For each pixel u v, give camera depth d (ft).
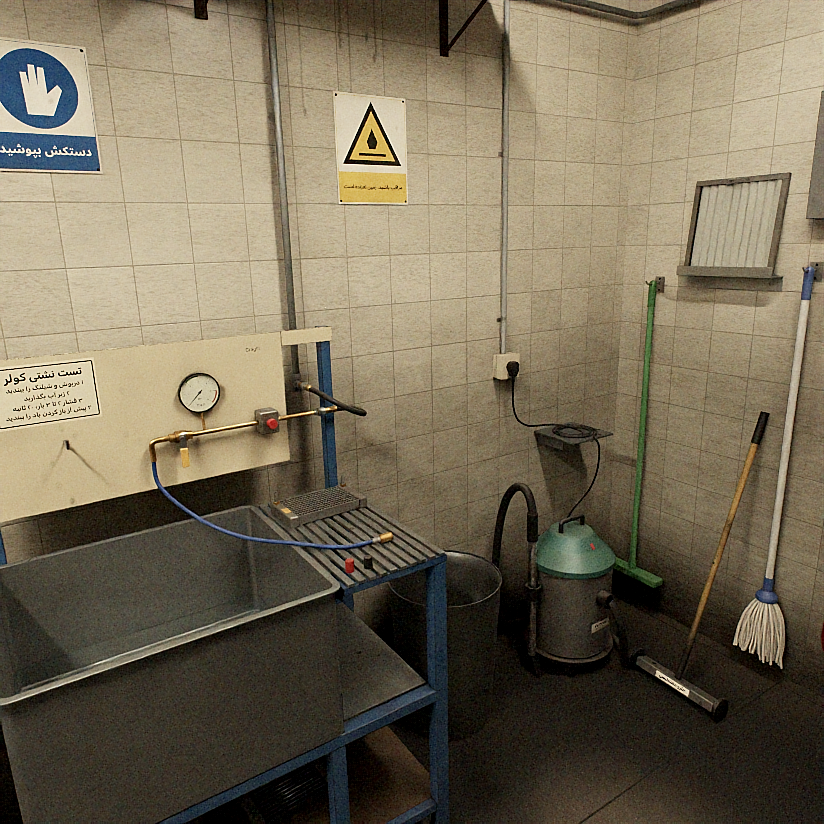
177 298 5.502
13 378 4.576
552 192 7.563
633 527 8.797
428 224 6.722
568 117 7.469
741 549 7.739
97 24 4.803
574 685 7.515
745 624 7.526
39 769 3.505
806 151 6.454
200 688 3.936
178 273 5.466
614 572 9.328
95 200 5.023
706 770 6.275
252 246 5.764
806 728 6.768
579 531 7.581
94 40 4.813
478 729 6.828
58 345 5.083
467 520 7.864
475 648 6.452
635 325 8.493
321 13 5.688
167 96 5.154
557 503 8.710
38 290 4.935
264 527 5.434
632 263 8.378
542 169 7.412
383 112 6.184
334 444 6.134
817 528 6.954
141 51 4.993
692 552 8.320
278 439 5.792
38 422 4.717
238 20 5.329
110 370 4.915
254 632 4.063
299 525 5.335
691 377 7.929
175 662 3.813
